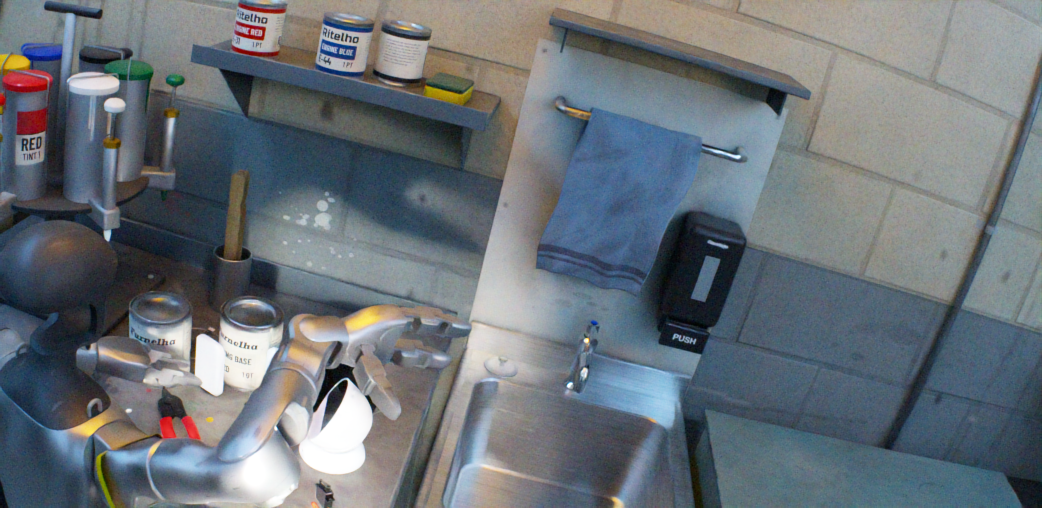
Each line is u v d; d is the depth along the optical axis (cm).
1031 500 157.3
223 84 150.4
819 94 140.9
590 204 143.5
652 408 160.2
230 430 72.0
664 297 150.8
